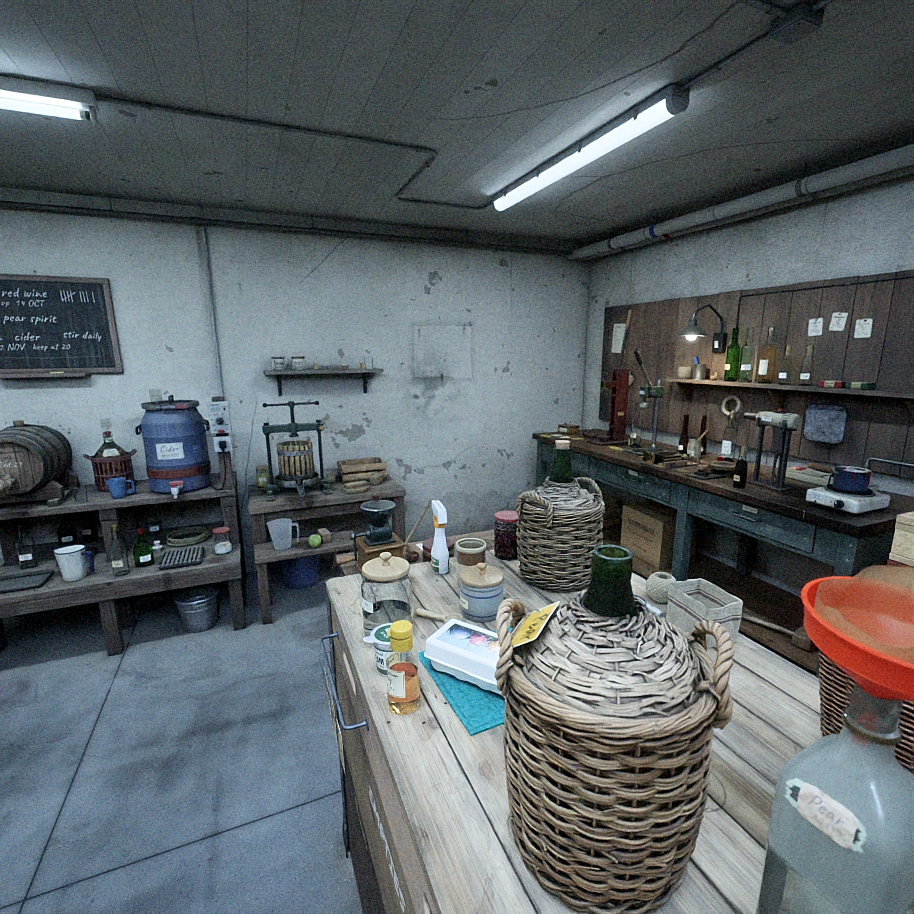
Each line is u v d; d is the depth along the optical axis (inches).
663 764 18.76
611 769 18.79
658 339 130.66
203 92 63.08
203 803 64.81
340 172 91.48
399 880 30.39
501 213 119.29
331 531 139.78
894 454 84.74
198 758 71.99
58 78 59.70
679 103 62.12
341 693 49.57
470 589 44.05
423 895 24.95
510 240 143.65
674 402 127.65
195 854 58.23
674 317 125.17
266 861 57.39
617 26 50.62
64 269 105.18
